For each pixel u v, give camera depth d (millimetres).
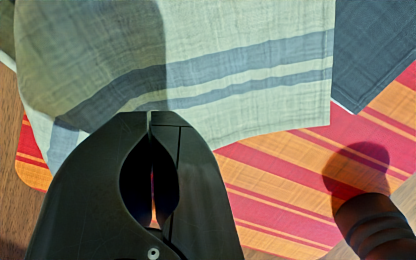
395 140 235
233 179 248
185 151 119
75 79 165
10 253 287
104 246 84
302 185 257
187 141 126
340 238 300
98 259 81
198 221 93
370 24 181
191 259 83
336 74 198
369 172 253
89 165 108
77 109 165
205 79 188
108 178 103
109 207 94
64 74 162
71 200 95
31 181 238
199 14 170
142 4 161
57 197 95
